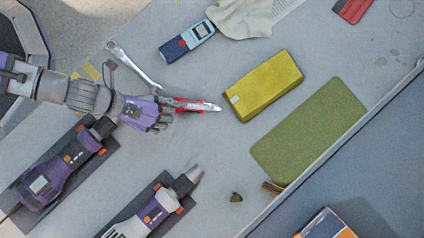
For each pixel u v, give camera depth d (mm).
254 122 2275
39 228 2268
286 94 2276
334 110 2272
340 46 2280
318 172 1452
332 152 1438
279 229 1450
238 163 2272
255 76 2251
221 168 2271
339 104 2273
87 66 2278
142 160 2272
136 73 2272
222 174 2271
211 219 2268
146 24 2282
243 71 2278
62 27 3185
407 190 1451
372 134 1454
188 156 2272
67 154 2188
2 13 2934
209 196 2270
